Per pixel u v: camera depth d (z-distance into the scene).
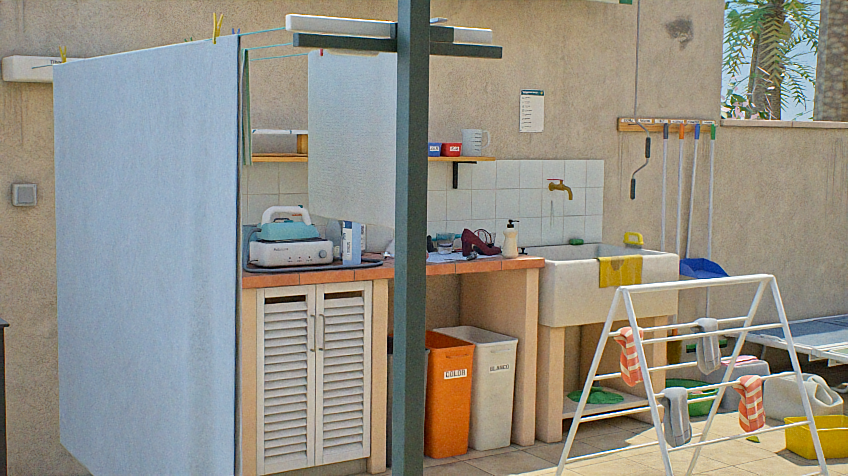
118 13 4.407
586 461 4.853
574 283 5.058
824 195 6.934
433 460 4.834
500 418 5.024
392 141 2.695
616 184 5.958
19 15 4.202
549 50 5.627
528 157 5.611
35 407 4.360
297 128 4.885
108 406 3.410
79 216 3.600
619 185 5.971
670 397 3.018
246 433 4.289
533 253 5.620
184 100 2.777
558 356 5.108
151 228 3.014
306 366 4.425
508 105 5.513
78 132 3.574
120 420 3.311
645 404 5.475
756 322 6.682
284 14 4.803
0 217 4.226
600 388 5.478
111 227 3.316
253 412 4.298
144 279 3.080
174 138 2.842
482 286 5.282
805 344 6.110
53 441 4.411
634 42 5.942
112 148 3.279
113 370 3.352
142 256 3.087
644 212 6.090
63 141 3.739
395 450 2.316
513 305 5.083
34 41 4.240
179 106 2.805
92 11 4.351
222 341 2.610
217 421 2.703
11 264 4.264
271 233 4.480
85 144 3.512
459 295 5.448
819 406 5.466
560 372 5.124
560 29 5.655
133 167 3.123
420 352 2.288
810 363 7.000
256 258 4.504
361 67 2.808
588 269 5.098
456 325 5.453
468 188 5.412
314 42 2.151
